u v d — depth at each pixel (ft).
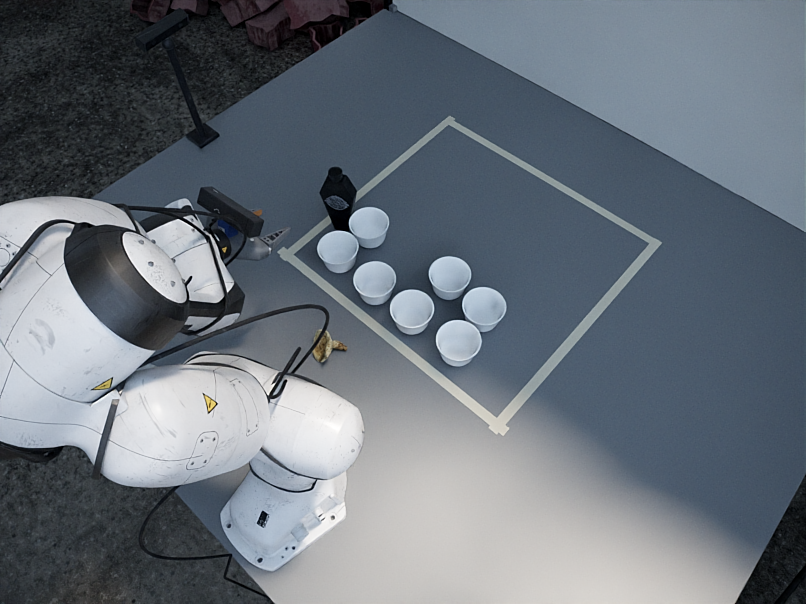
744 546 3.188
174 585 5.583
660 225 4.363
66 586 5.569
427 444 3.503
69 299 1.323
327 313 2.130
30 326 1.317
